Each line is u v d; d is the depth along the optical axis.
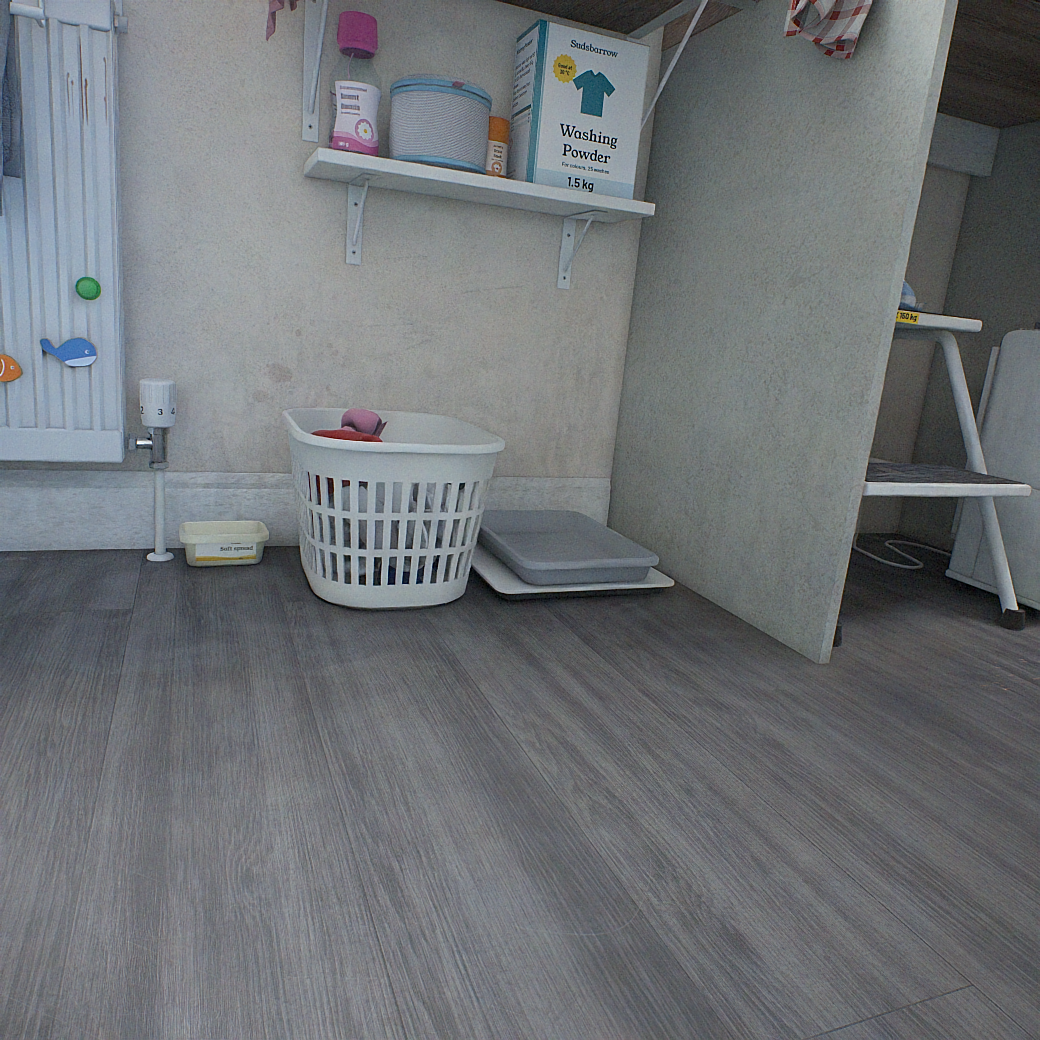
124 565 1.152
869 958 0.529
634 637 1.057
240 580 1.134
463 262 1.325
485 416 1.407
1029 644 1.173
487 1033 0.446
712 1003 0.481
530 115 1.205
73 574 1.097
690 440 1.285
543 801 0.671
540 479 1.472
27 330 1.046
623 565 1.180
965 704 0.943
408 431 1.316
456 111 1.114
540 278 1.381
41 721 0.722
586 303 1.425
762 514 1.123
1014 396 1.304
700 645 1.050
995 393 1.335
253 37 1.134
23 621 0.930
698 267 1.263
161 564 1.171
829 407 1.004
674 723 0.829
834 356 0.996
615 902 0.559
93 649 0.875
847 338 0.976
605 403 1.489
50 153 1.008
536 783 0.696
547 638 1.026
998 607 1.344
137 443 1.142
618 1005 0.473
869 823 0.683
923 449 1.785
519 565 1.170
